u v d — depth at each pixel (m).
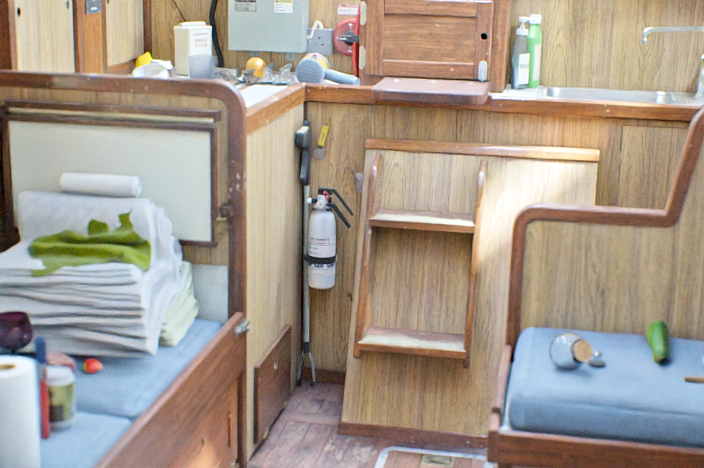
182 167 2.863
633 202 3.422
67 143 2.905
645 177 3.397
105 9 3.543
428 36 3.522
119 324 2.594
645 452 2.366
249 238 3.026
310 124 3.529
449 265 3.371
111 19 3.608
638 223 2.734
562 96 3.690
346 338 3.699
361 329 3.260
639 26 3.642
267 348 3.292
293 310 3.590
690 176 2.685
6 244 3.060
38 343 2.179
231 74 3.547
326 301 3.681
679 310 2.772
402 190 3.422
